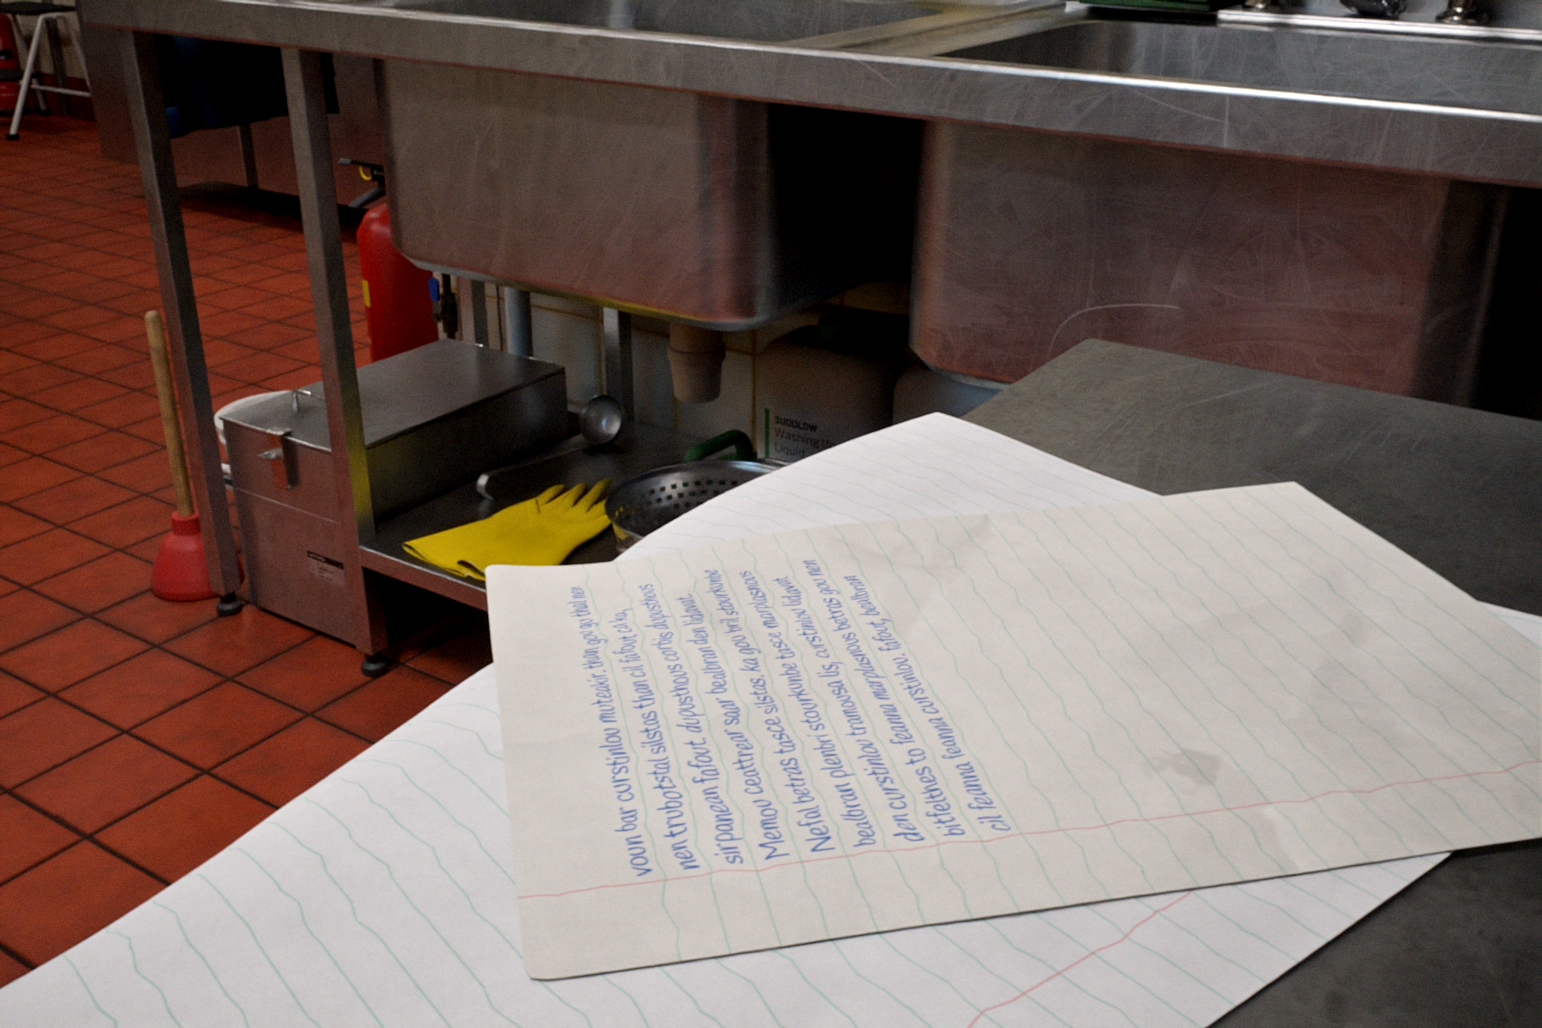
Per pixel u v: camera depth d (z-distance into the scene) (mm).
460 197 1695
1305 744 283
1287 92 1098
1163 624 327
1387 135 1067
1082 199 1280
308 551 2098
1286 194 1183
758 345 2271
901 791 268
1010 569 351
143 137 1928
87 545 2434
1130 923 237
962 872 248
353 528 1962
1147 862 251
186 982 221
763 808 263
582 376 2500
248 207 4650
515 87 1592
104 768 1854
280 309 3652
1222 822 261
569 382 2522
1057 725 290
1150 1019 218
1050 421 444
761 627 323
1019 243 1327
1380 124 1067
